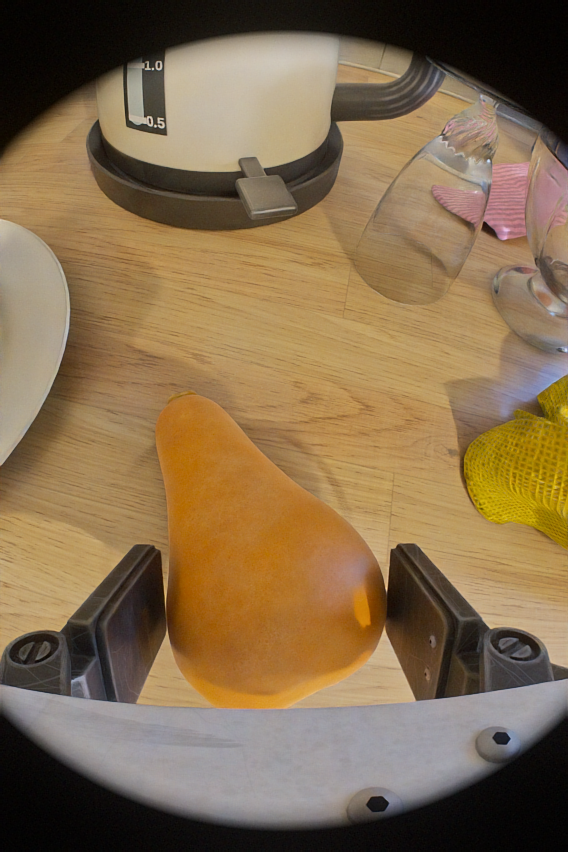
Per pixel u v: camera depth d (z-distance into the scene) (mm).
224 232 209
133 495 148
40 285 163
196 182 187
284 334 186
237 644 76
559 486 132
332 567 86
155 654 93
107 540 140
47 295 160
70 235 196
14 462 146
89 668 61
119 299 183
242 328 185
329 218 225
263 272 200
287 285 199
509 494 158
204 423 126
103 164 194
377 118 192
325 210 228
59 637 61
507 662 55
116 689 67
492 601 148
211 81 140
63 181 214
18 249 170
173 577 96
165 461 125
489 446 163
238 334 183
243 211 198
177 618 87
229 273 197
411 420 177
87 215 203
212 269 197
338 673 83
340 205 232
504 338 206
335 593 83
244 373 175
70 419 156
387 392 181
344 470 163
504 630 64
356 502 158
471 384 189
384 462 167
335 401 175
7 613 124
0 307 164
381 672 133
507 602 149
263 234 212
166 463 124
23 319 159
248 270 200
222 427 126
